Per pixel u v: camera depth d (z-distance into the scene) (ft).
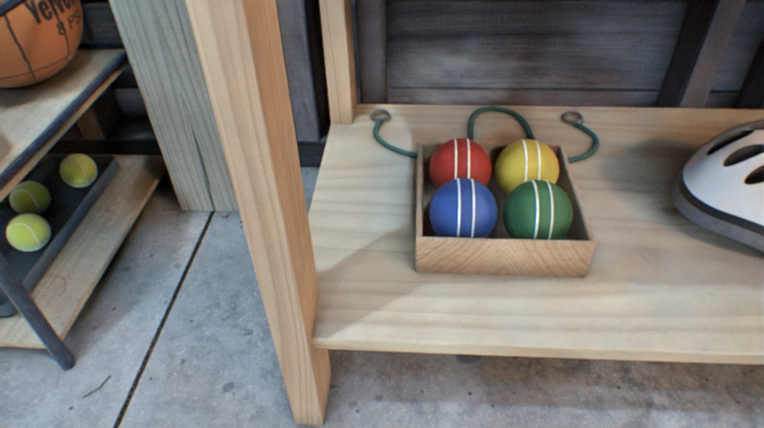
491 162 2.730
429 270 2.280
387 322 2.099
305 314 1.935
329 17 2.798
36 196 3.173
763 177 2.725
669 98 3.496
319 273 2.306
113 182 3.548
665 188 2.678
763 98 3.337
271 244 1.655
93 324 2.868
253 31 1.246
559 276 2.254
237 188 1.515
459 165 2.411
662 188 2.679
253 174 1.478
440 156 2.465
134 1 2.657
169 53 2.832
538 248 2.152
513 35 3.473
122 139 3.845
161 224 3.473
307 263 1.951
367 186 2.756
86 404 2.509
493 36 3.486
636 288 2.192
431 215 2.286
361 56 3.301
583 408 2.428
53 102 2.755
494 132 3.109
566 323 2.070
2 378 2.626
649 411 2.406
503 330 2.054
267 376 2.602
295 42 3.273
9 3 2.201
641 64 3.542
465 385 2.536
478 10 3.381
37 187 3.198
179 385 2.576
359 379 2.576
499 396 2.487
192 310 2.925
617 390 2.491
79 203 3.368
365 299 2.190
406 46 3.571
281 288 1.791
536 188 2.197
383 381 2.565
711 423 2.352
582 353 2.000
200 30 1.212
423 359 2.651
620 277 2.240
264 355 2.694
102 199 3.414
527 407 2.441
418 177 2.479
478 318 2.101
